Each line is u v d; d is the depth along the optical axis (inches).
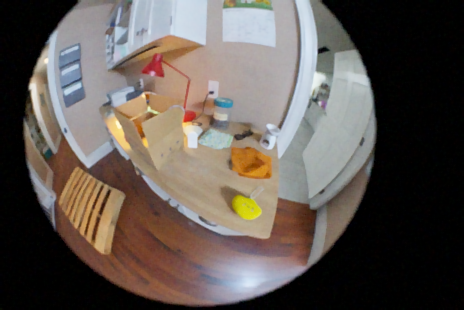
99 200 21.19
